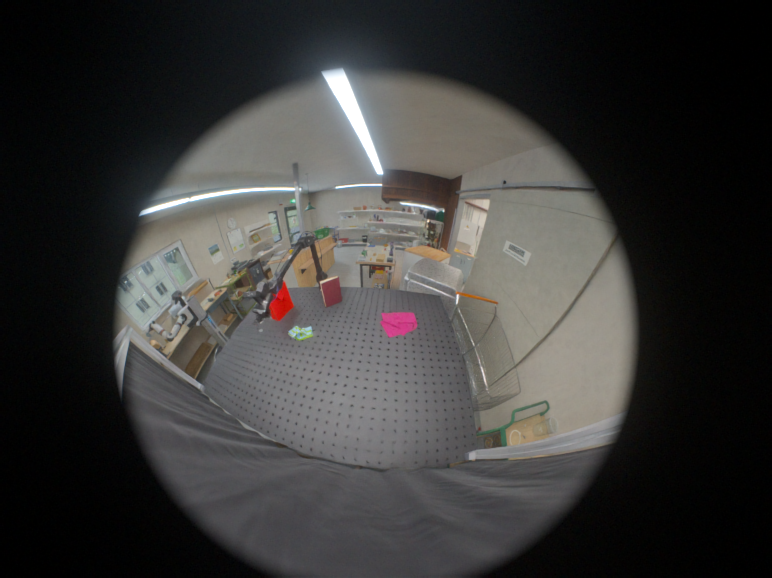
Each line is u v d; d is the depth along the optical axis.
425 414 0.592
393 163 1.498
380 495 0.186
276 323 0.973
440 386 0.688
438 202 2.308
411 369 0.760
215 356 1.344
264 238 2.767
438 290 1.362
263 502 0.062
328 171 1.779
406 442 0.506
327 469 0.316
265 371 0.696
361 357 0.806
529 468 0.114
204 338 1.582
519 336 0.846
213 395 0.501
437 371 0.749
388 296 1.214
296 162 1.017
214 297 1.471
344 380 0.708
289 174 1.398
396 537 0.056
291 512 0.069
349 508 0.115
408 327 0.969
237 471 0.096
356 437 0.520
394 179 2.032
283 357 0.775
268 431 0.479
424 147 0.789
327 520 0.076
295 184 1.336
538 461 0.116
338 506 0.119
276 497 0.085
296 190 1.428
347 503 0.132
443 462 0.423
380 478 0.323
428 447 0.482
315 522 0.067
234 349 0.774
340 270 3.617
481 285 1.473
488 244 1.198
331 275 3.415
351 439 0.512
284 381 0.678
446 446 0.475
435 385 0.693
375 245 2.688
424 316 1.056
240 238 1.998
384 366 0.771
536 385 0.614
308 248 2.388
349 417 0.582
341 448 0.480
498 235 0.979
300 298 1.194
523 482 0.084
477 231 2.562
